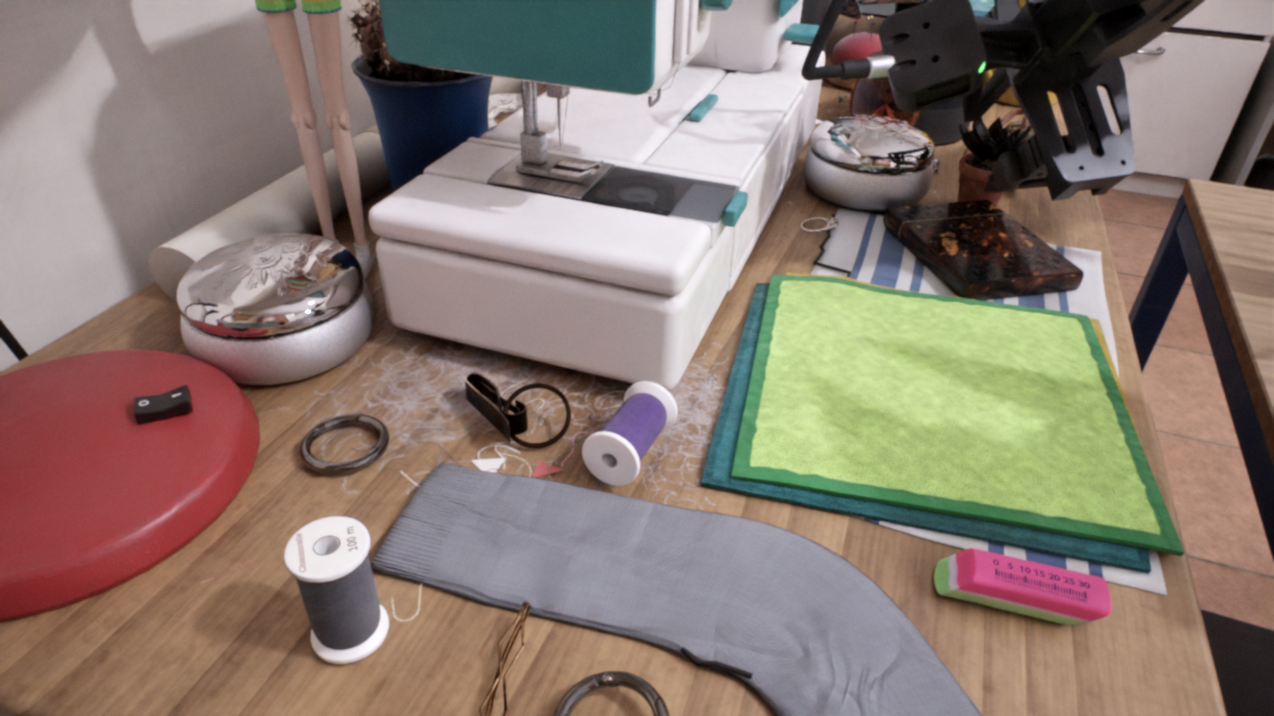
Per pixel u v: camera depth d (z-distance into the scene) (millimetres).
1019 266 492
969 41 421
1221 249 685
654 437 356
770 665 279
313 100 625
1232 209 752
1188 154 2368
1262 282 640
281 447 368
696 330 403
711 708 270
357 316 413
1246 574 1289
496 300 394
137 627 290
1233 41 2191
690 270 363
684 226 384
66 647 282
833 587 306
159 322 447
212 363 390
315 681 274
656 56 335
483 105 503
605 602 298
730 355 435
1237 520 1384
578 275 371
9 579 284
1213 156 2350
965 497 340
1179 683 281
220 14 528
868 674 276
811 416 378
